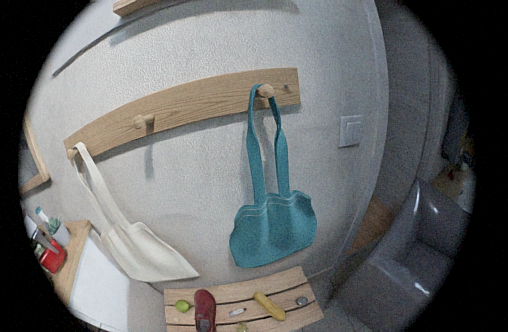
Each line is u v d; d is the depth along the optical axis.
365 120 0.441
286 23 0.280
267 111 0.379
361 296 0.431
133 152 0.355
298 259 0.727
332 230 0.669
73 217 0.387
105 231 0.364
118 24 0.184
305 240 0.508
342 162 0.495
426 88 0.595
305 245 0.526
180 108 0.321
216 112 0.342
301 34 0.298
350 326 0.575
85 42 0.169
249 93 0.336
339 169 0.506
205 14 0.243
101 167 0.347
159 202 0.434
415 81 0.678
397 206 1.189
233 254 0.489
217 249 0.569
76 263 0.243
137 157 0.364
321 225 0.626
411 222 0.468
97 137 0.294
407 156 1.008
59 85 0.194
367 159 0.518
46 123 0.218
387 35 0.705
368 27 0.284
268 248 0.488
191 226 0.494
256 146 0.347
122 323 0.281
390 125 1.146
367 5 0.229
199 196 0.449
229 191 0.460
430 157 0.757
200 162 0.405
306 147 0.443
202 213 0.478
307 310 0.508
